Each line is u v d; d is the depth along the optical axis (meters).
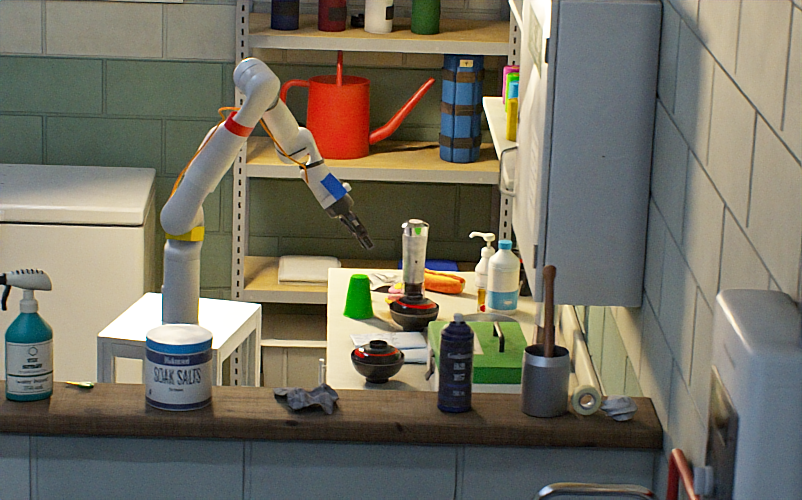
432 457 4.318
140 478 4.314
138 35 7.632
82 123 7.709
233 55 7.659
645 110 4.493
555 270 4.368
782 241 3.228
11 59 7.643
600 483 3.912
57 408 4.258
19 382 4.271
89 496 4.321
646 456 4.330
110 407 4.274
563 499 4.349
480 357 5.281
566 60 4.461
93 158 7.744
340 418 4.263
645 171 4.527
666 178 4.337
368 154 7.518
